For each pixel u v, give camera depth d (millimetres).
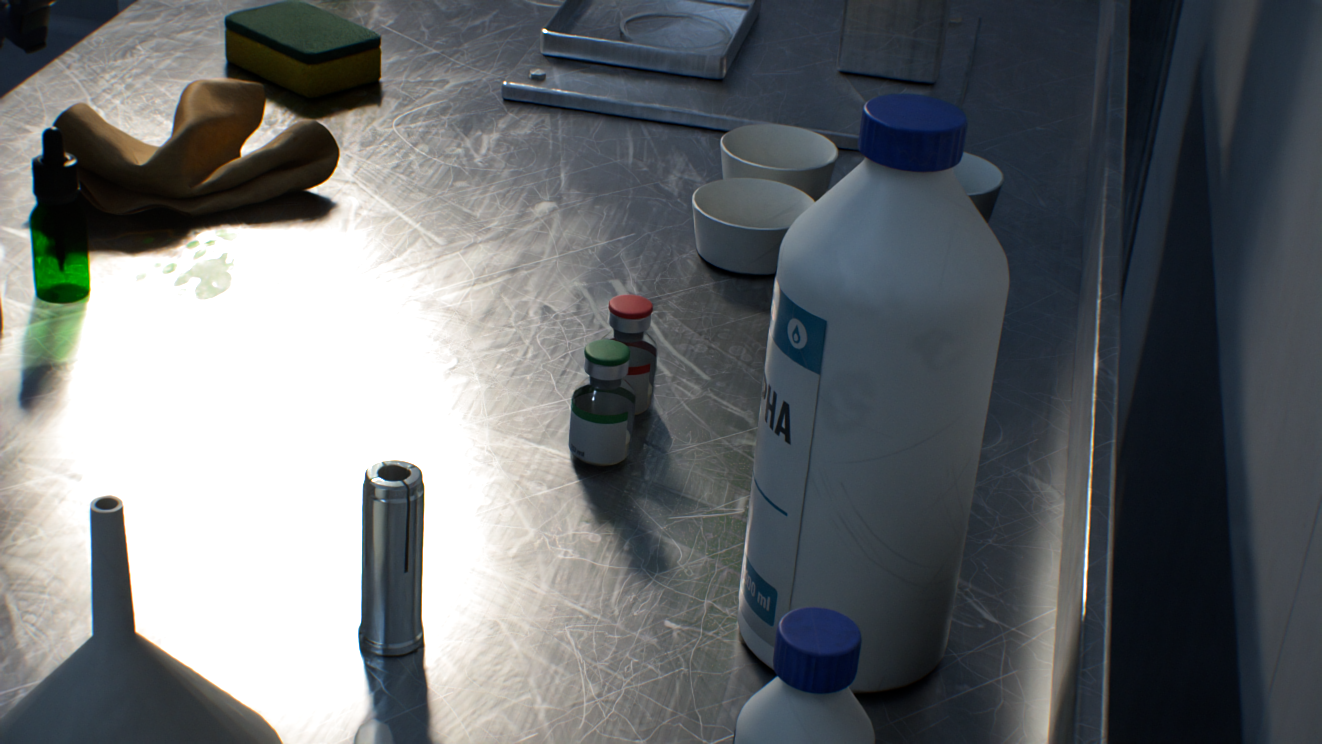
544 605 881
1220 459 1092
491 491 958
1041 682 857
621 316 1001
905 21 1420
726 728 817
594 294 1145
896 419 777
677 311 1133
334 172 1267
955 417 786
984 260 770
